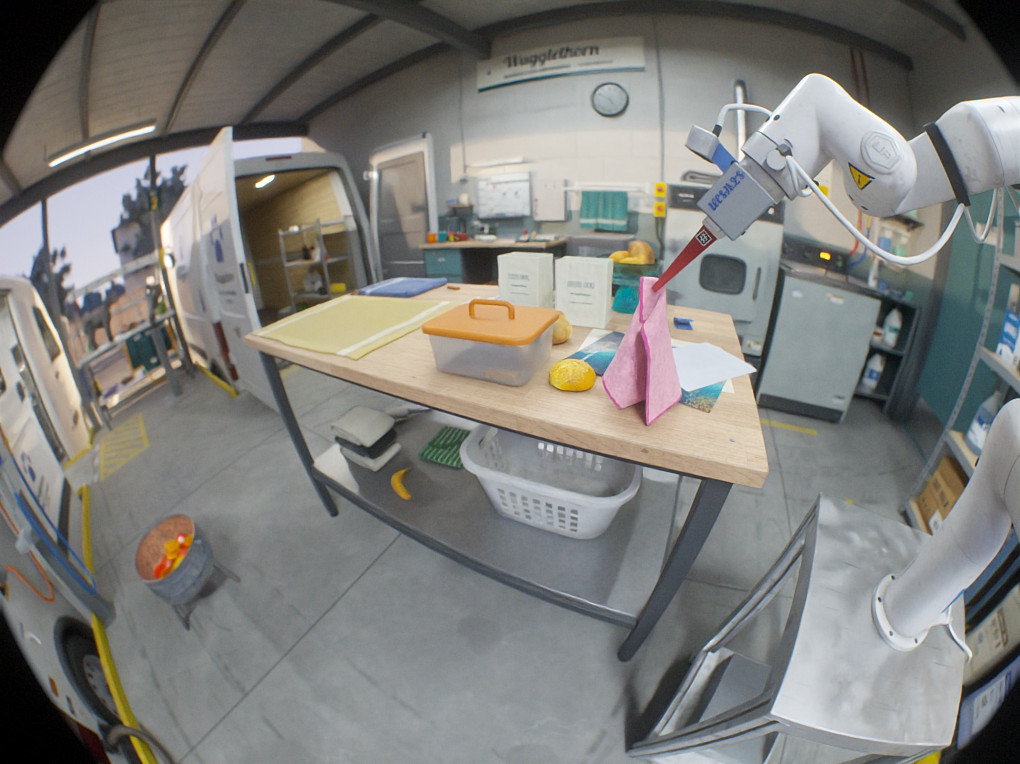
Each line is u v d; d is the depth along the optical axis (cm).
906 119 91.5
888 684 12.2
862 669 16.1
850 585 26.4
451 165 287.9
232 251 149.3
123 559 75.4
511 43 206.5
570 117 225.2
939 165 11.5
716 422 44.1
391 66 241.1
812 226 181.1
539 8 167.3
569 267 75.1
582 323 79.8
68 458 110.7
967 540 11.2
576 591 76.0
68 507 67.7
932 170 12.7
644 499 102.4
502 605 99.7
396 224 316.1
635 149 218.1
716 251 164.5
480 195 289.5
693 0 123.6
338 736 52.5
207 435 178.4
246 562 101.5
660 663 76.8
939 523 67.2
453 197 303.3
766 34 121.8
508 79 225.1
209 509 122.3
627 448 42.5
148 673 37.9
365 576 106.5
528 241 247.0
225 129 111.0
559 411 48.4
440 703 68.3
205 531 109.7
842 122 15.0
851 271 177.5
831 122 16.0
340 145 329.3
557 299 79.3
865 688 13.8
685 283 180.8
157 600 68.3
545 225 279.3
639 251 81.1
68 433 119.0
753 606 54.1
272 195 360.5
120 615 50.1
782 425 177.3
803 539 42.6
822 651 20.7
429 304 101.0
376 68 244.0
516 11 171.6
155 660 44.9
